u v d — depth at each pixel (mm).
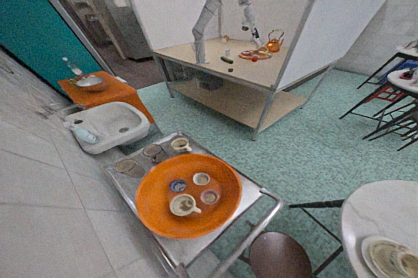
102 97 1141
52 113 669
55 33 1286
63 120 875
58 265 214
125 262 319
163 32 1781
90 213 365
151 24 1652
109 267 278
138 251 386
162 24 1717
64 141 619
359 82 2789
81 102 1094
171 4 1636
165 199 525
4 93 558
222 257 992
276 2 1553
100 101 1120
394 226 514
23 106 593
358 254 462
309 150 1635
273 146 1690
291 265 651
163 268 409
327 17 763
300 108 2215
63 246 243
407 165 1468
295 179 1388
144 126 820
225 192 528
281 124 1966
